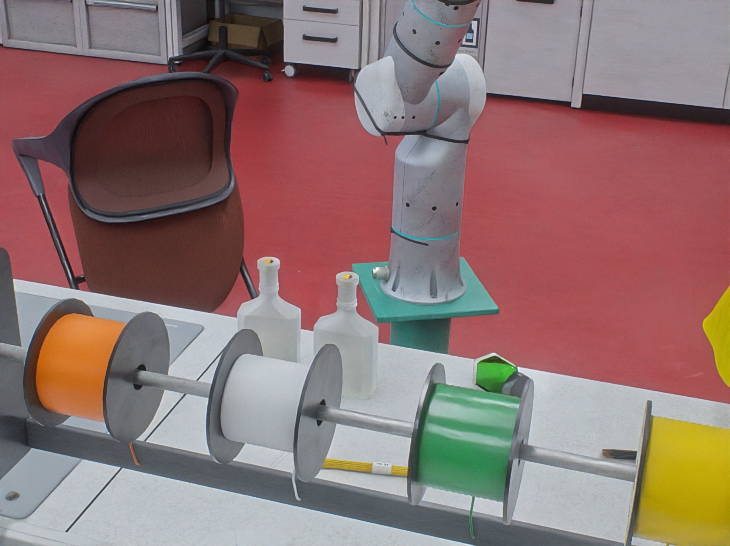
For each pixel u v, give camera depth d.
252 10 6.902
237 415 0.767
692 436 0.696
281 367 0.778
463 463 0.720
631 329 3.443
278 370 0.774
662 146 5.163
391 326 1.961
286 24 5.941
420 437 0.727
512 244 4.037
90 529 1.111
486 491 0.727
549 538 0.831
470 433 0.719
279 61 6.438
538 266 3.864
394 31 1.634
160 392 0.863
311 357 1.448
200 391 0.803
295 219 4.199
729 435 0.698
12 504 1.142
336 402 0.822
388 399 1.357
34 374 0.799
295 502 0.893
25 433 0.953
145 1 6.171
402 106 1.690
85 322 0.818
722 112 5.503
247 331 0.799
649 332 3.428
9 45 6.539
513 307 3.561
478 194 4.505
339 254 3.909
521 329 3.422
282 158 4.848
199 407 1.328
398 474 1.207
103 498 1.158
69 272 2.812
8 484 1.173
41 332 0.800
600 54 5.497
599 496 1.187
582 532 1.130
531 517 1.150
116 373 0.783
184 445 1.253
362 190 4.509
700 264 3.920
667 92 5.475
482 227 4.180
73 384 0.793
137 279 2.805
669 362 3.256
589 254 3.973
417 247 1.841
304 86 5.950
